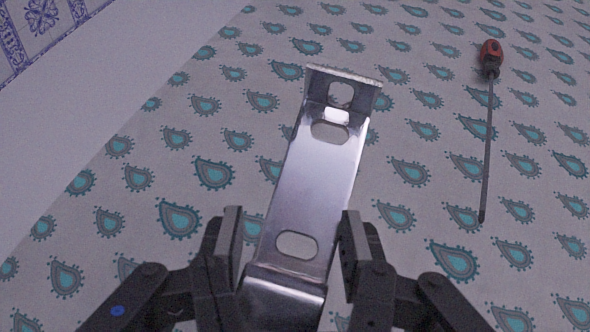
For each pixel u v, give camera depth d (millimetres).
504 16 560
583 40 534
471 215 334
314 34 506
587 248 310
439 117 411
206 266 133
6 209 332
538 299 283
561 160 375
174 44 494
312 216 188
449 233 323
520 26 544
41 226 321
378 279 133
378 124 403
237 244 160
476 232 323
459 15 553
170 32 512
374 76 452
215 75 451
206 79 446
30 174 359
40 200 339
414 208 339
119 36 510
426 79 452
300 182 193
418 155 377
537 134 399
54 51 493
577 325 266
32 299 278
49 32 487
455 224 328
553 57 496
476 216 333
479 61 479
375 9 553
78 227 322
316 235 185
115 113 413
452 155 378
